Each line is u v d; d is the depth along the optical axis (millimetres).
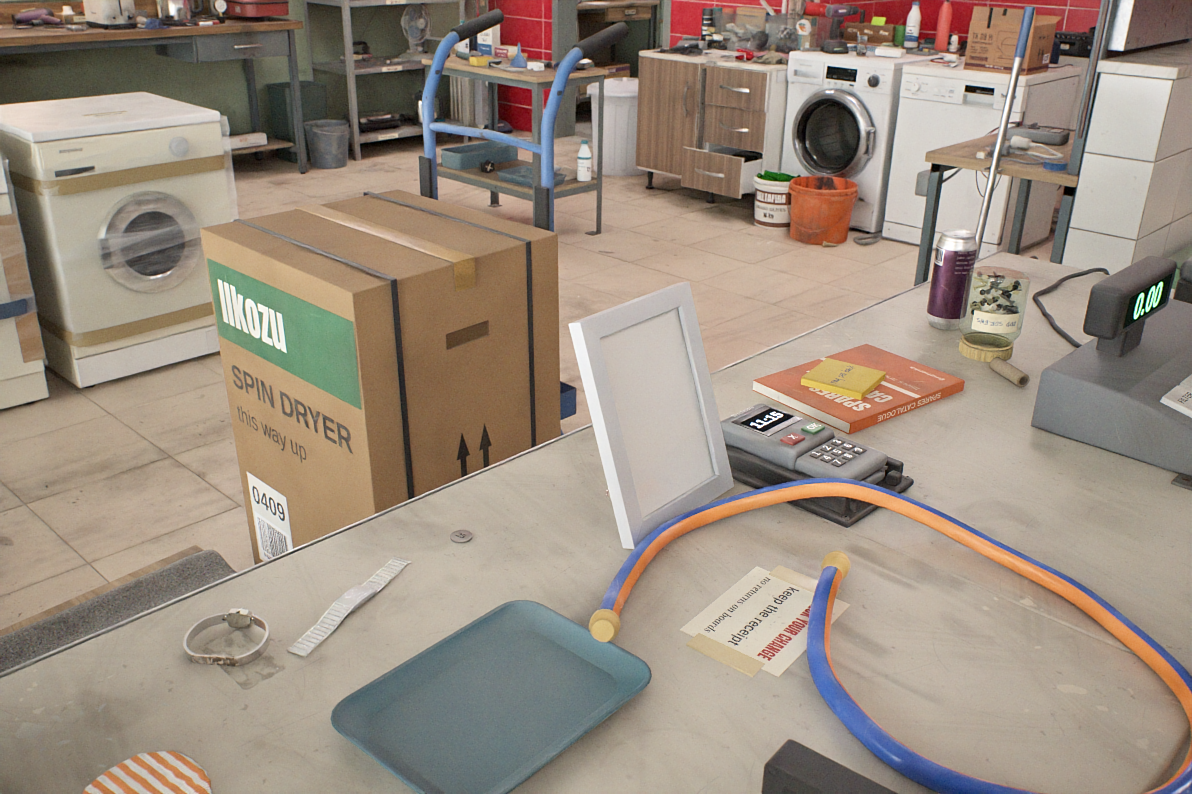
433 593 908
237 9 6085
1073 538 1008
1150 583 942
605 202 6054
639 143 6239
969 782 697
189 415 3428
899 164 5272
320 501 2254
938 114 5063
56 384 3631
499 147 5586
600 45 2247
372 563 949
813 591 917
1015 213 3732
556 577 933
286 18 6799
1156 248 2980
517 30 7733
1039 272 1769
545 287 2251
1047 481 1109
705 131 5876
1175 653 852
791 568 953
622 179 6588
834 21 5423
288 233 2228
